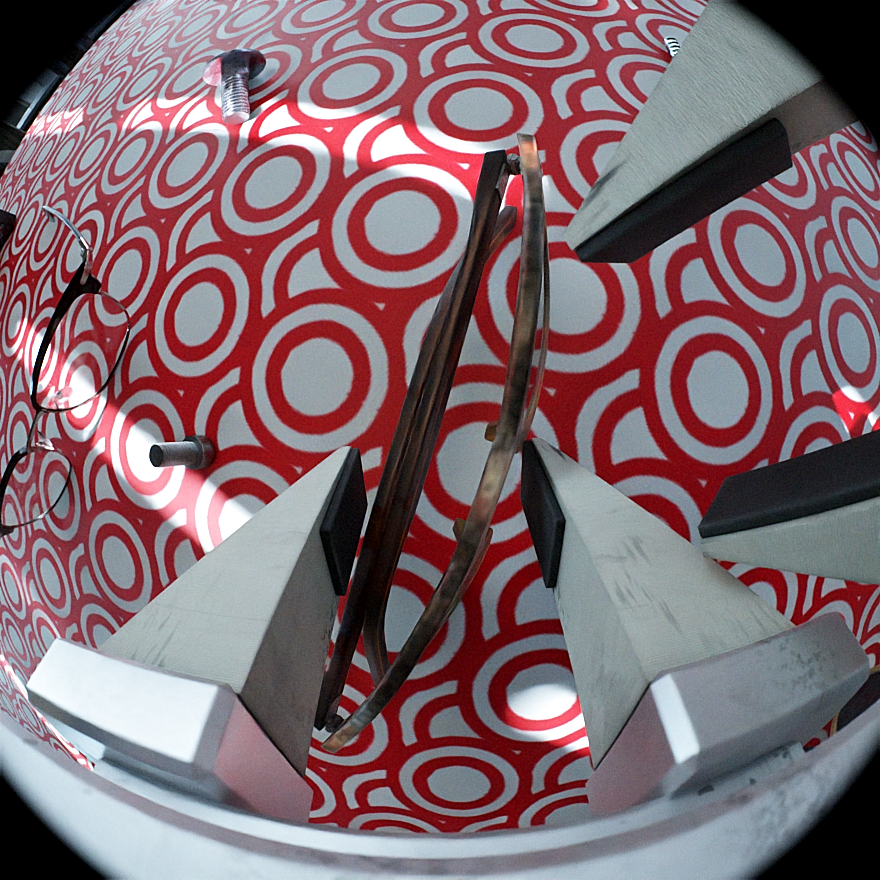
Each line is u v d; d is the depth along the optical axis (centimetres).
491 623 12.5
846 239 9.7
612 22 10.6
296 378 13.1
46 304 15.3
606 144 11.3
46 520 15.7
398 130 12.3
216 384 13.6
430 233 12.3
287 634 5.1
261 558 5.8
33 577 16.4
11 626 17.7
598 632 5.0
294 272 13.0
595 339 11.8
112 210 14.4
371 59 12.3
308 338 13.0
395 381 12.7
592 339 11.8
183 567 14.1
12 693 19.3
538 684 12.4
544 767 12.4
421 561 12.8
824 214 9.8
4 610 17.8
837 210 9.6
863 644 10.0
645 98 10.8
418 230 12.4
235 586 5.2
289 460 13.2
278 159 13.0
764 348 10.9
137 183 14.1
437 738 13.0
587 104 11.3
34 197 16.0
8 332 16.2
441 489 12.6
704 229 11.0
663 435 11.6
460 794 13.0
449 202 12.2
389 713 13.2
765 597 11.1
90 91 15.3
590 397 11.9
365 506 10.2
